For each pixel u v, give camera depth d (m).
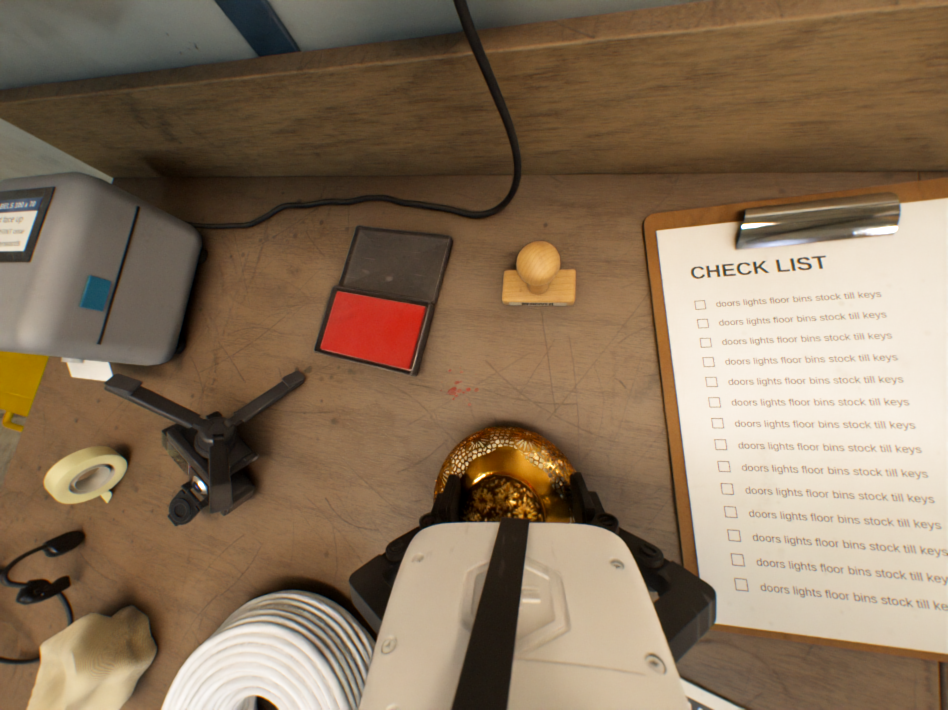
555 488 0.220
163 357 0.351
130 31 0.275
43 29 0.287
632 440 0.257
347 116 0.286
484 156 0.306
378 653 0.107
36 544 0.380
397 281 0.330
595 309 0.283
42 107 0.343
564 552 0.135
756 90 0.208
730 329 0.252
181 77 0.283
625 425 0.261
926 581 0.202
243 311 0.372
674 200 0.284
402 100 0.260
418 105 0.262
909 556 0.206
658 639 0.102
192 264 0.373
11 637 0.363
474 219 0.326
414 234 0.333
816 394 0.232
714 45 0.188
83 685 0.263
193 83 0.279
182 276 0.362
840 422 0.226
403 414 0.305
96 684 0.274
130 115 0.332
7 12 0.277
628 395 0.264
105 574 0.350
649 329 0.270
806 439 0.229
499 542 0.141
